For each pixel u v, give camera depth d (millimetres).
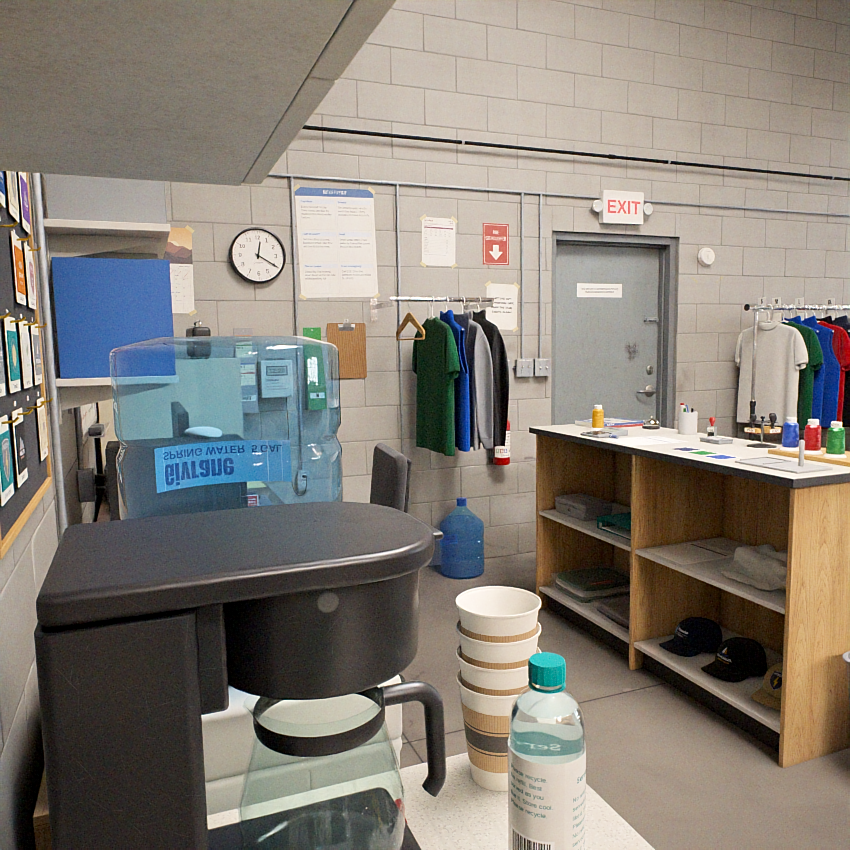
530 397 4645
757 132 5105
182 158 584
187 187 3762
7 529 1067
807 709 2330
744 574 2598
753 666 2669
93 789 431
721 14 4890
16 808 1076
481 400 3894
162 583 436
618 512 3620
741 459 2473
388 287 4220
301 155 3958
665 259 5019
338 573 475
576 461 3735
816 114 5288
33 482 1341
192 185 3770
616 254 4927
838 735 2399
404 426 4345
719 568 2703
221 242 3851
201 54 379
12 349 1157
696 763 2352
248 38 360
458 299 4015
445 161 4270
